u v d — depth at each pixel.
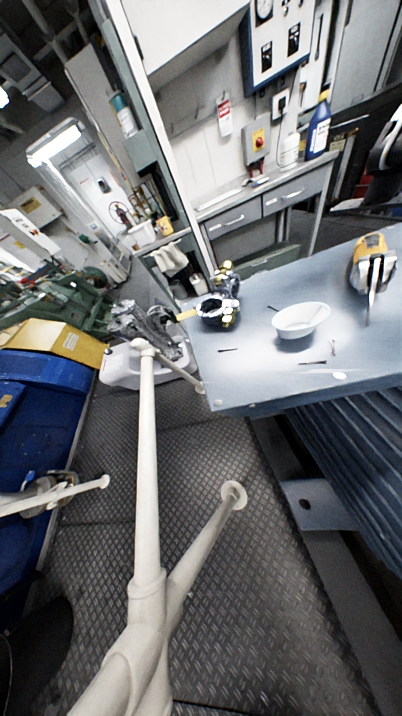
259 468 0.791
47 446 1.107
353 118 1.491
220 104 0.863
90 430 1.294
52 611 0.681
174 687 0.526
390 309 0.235
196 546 0.384
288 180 0.925
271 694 0.470
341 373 0.204
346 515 0.462
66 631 0.658
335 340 0.234
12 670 0.523
